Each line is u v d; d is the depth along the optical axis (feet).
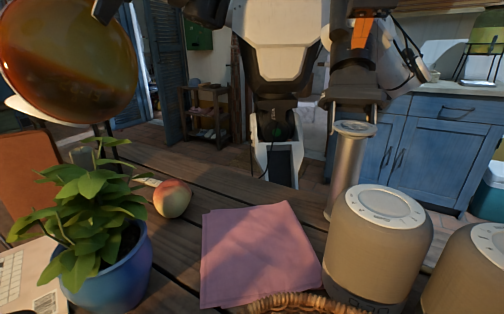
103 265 0.947
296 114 2.692
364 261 0.848
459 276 0.721
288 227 1.523
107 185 0.957
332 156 5.867
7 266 1.296
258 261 1.297
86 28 0.973
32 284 1.193
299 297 0.898
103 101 1.093
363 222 0.831
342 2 1.532
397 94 2.033
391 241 0.779
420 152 4.846
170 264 1.308
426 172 4.925
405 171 5.131
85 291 0.884
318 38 2.049
